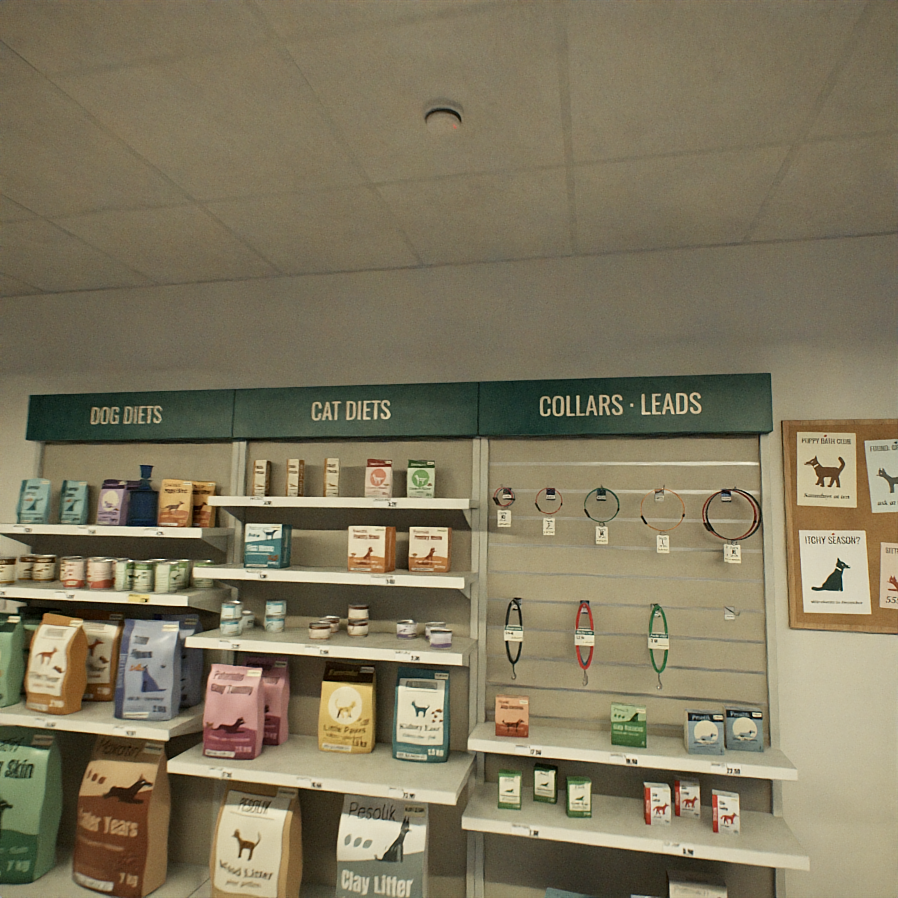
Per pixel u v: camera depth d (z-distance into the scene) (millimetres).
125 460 2749
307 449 2572
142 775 2317
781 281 2275
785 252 2283
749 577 2168
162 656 2281
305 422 2502
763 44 1358
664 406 2215
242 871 2147
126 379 2822
